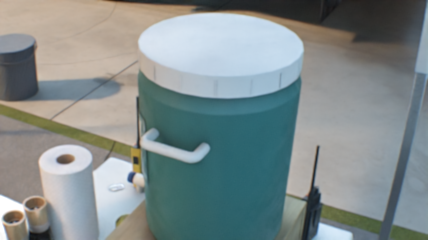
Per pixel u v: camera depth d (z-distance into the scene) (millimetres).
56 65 4071
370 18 5133
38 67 4037
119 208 1556
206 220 1098
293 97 1042
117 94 3710
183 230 1128
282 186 1147
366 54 4404
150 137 1013
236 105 980
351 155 3168
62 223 1361
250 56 1017
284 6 5308
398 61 4316
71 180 1302
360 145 3260
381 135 3362
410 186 2924
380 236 1803
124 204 1572
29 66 3548
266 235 1172
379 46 4559
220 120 983
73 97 3660
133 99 3657
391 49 4517
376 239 2569
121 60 4164
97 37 4536
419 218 2697
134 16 4964
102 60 4158
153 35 1090
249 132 1005
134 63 4129
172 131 1022
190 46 1048
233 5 5279
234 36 1096
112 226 1491
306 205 1398
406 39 4726
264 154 1047
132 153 1581
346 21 5030
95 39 4499
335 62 4247
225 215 1091
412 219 2690
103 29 4687
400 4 5549
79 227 1374
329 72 4092
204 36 1092
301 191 2874
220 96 964
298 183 2932
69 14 4991
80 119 3424
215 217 1093
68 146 1390
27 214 1315
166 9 5136
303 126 3427
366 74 4087
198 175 1047
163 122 1027
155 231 1195
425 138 3345
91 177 1353
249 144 1019
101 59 4173
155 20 4887
